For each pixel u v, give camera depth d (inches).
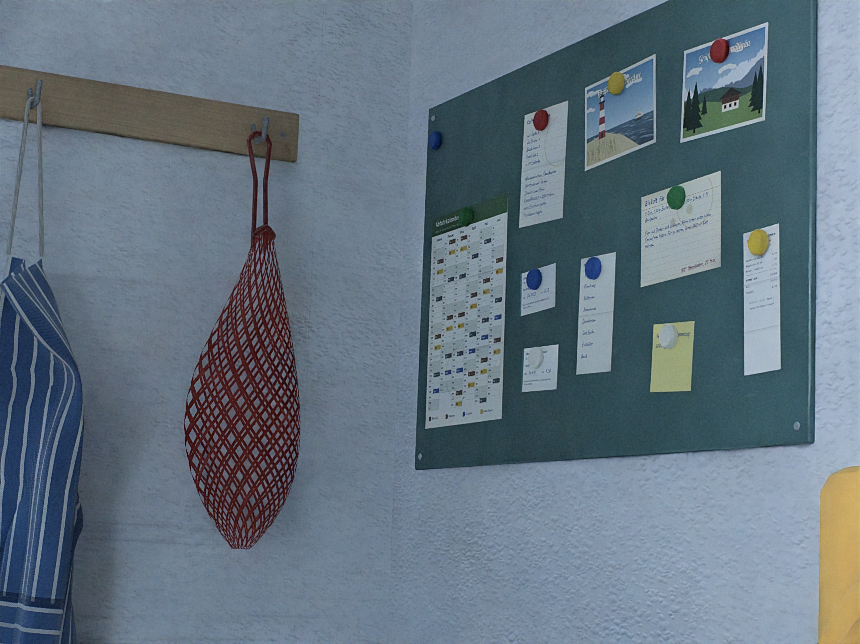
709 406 72.41
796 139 69.05
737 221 71.96
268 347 95.81
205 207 94.93
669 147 76.86
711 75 74.54
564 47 86.45
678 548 73.94
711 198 73.69
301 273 97.21
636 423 77.03
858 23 66.93
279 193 97.09
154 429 92.26
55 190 91.09
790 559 67.40
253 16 97.48
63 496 85.37
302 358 96.70
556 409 83.11
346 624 96.25
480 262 91.19
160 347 92.89
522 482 85.92
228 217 95.51
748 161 71.69
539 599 83.44
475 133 93.14
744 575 69.81
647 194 78.04
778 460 68.65
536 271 85.38
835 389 66.06
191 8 95.77
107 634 89.90
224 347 91.46
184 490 92.68
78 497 88.86
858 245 65.71
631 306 78.30
